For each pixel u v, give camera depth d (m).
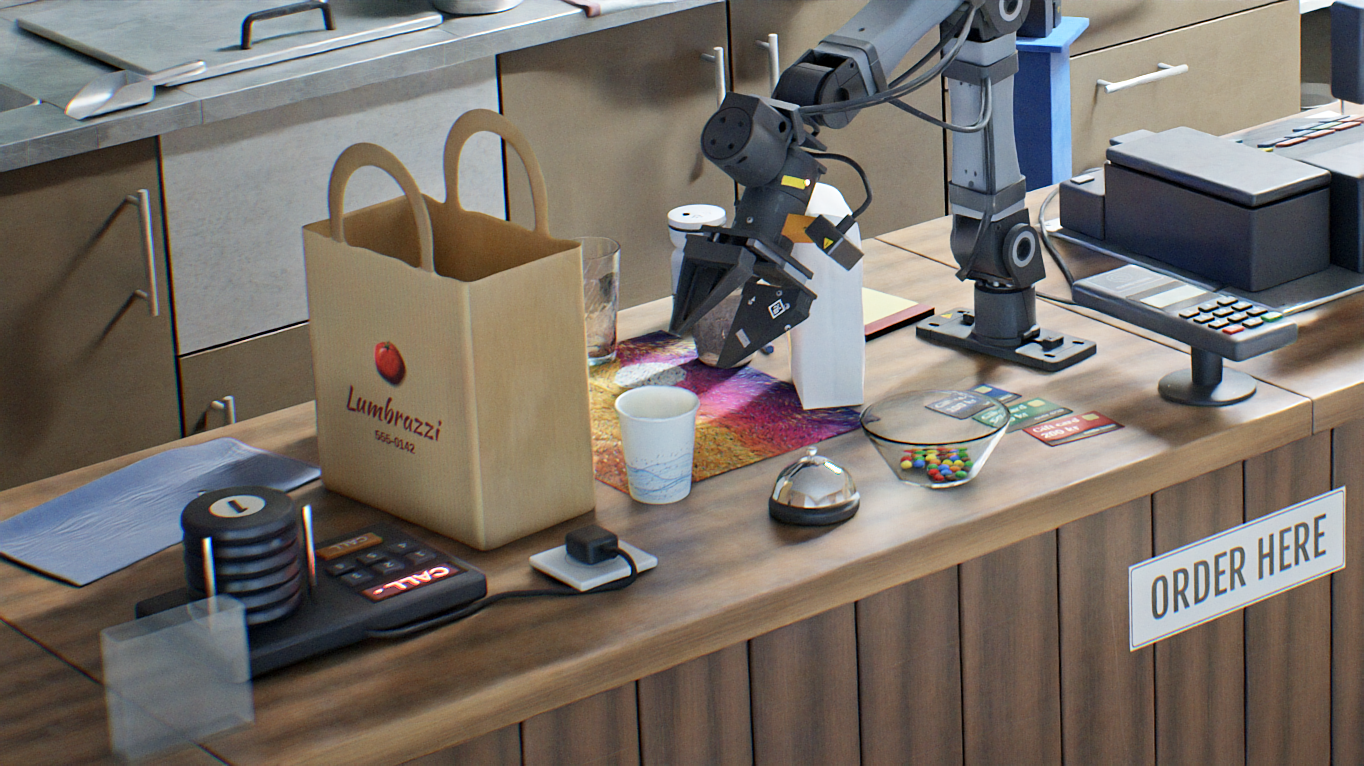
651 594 3.582
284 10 5.344
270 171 5.268
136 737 3.328
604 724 3.554
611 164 5.633
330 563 3.590
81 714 3.372
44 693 3.414
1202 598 4.030
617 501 3.790
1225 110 6.415
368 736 3.326
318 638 3.456
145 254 5.123
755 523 3.731
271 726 3.342
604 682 3.479
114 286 5.151
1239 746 4.114
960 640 3.826
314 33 5.386
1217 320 3.967
